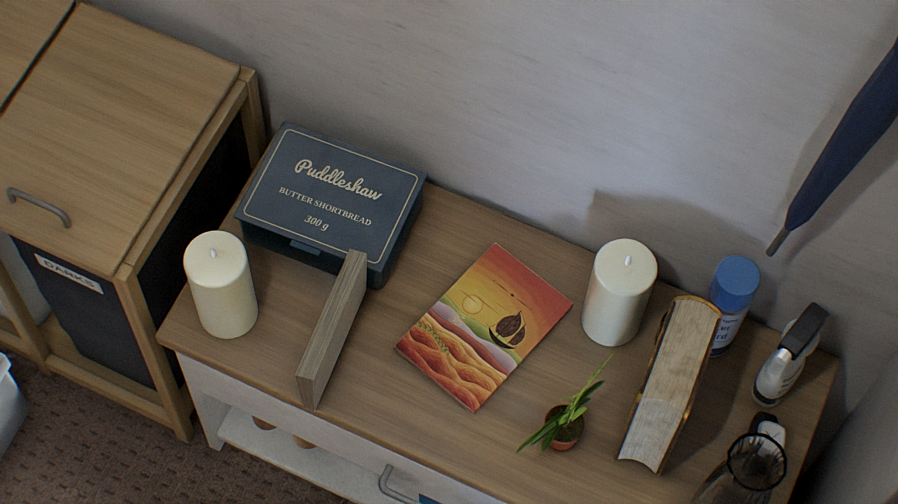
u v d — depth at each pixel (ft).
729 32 4.805
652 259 5.808
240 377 6.107
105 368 7.512
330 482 7.198
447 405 6.058
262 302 6.242
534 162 6.054
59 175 5.959
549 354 6.168
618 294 5.748
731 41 4.840
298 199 6.216
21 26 6.280
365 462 6.339
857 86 4.738
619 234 6.239
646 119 5.439
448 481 6.050
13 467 7.415
